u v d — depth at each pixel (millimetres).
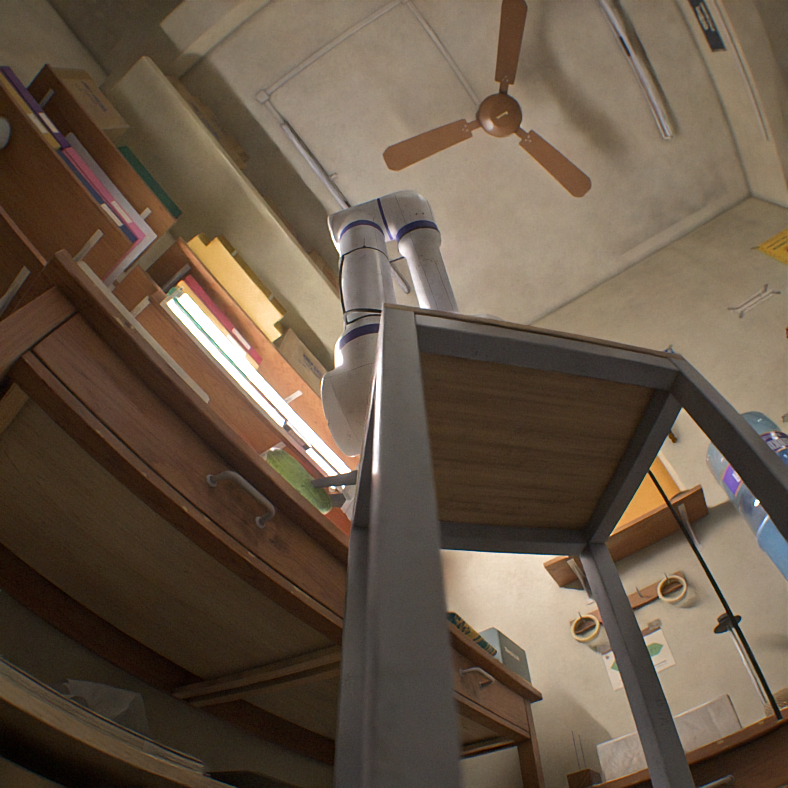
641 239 2643
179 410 609
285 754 1109
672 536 1408
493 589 1709
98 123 1310
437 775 142
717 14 1614
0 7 1328
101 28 1881
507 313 2924
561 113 2258
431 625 200
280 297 2159
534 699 1150
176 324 1290
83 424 468
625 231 2620
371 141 2359
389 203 1150
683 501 1330
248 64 2097
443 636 196
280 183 2470
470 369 557
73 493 557
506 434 610
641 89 2149
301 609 651
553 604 1509
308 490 823
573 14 1946
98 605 711
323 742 1146
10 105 935
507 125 1969
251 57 2077
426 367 555
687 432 1659
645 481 1768
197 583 657
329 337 2276
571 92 2190
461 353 509
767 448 392
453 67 2131
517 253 2713
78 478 542
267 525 660
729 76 1898
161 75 1600
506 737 1035
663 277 2446
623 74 2111
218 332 1331
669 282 2380
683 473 1548
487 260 2738
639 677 492
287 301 2171
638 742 753
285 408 1469
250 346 1594
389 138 2352
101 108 1359
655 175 2421
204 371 1432
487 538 674
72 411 459
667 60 2039
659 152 2343
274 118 2269
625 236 2637
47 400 450
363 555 613
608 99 2198
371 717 163
